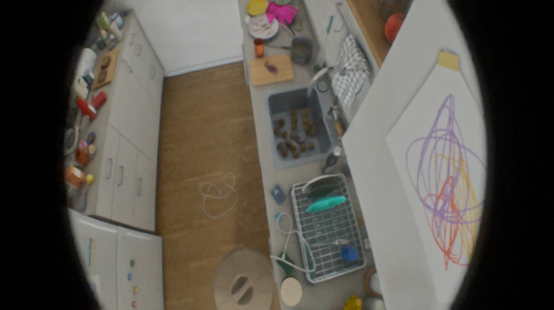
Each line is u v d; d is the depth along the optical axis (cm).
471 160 19.9
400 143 33.8
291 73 137.8
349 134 54.3
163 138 224.2
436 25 22.0
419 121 28.5
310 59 143.0
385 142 38.5
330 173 114.8
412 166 31.4
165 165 212.9
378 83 37.9
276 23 154.1
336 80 104.1
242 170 211.0
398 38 30.1
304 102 147.5
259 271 130.2
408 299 35.2
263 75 137.2
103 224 110.4
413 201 32.0
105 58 144.4
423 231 30.1
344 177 103.4
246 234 189.0
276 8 159.7
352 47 90.9
